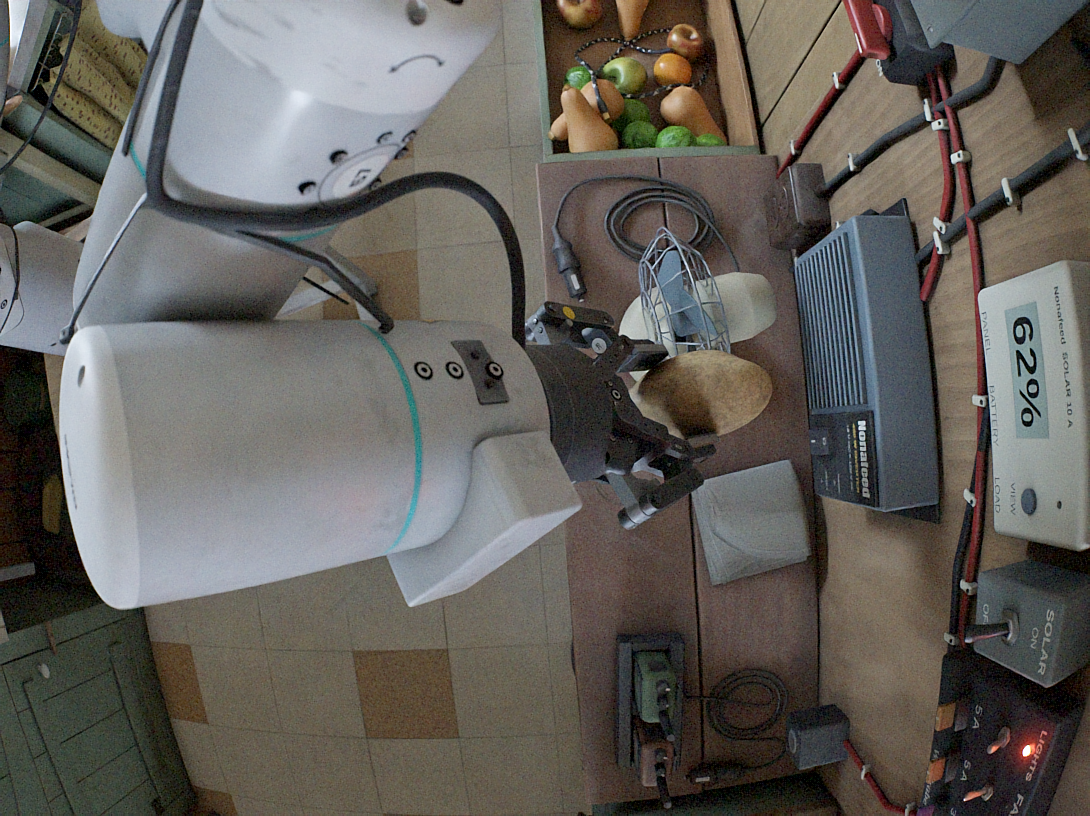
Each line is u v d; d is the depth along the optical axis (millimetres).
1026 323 320
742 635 798
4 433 1459
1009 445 348
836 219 666
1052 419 301
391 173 1632
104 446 174
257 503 211
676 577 801
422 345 280
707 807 797
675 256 638
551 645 1588
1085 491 272
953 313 461
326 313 1619
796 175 683
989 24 260
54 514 1515
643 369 487
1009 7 229
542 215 818
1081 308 275
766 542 759
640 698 689
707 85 1079
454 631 1589
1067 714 258
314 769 1573
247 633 1588
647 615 799
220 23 152
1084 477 273
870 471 501
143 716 1438
